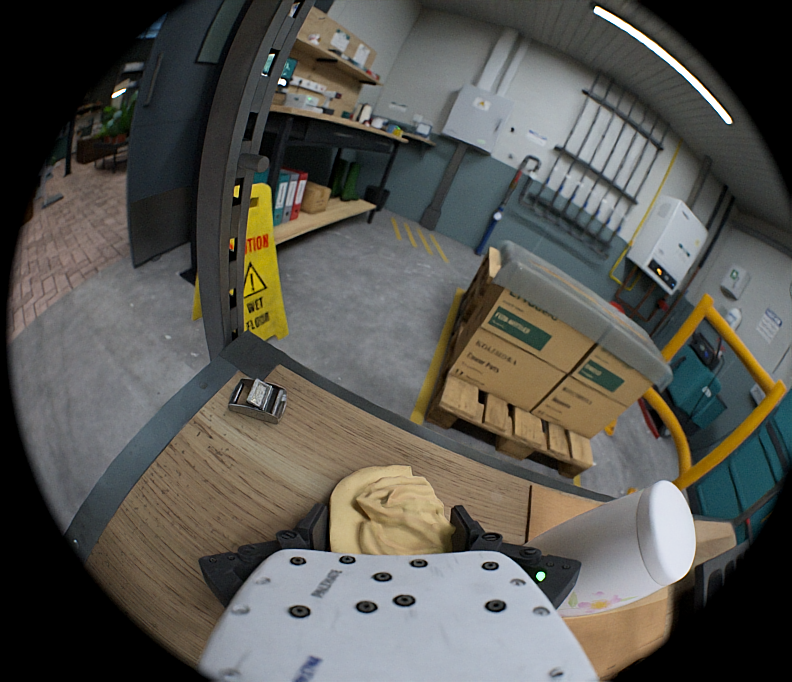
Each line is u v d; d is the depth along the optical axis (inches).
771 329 37.30
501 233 116.47
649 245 84.13
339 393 9.67
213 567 2.45
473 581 2.45
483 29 63.65
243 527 5.02
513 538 7.24
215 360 8.41
